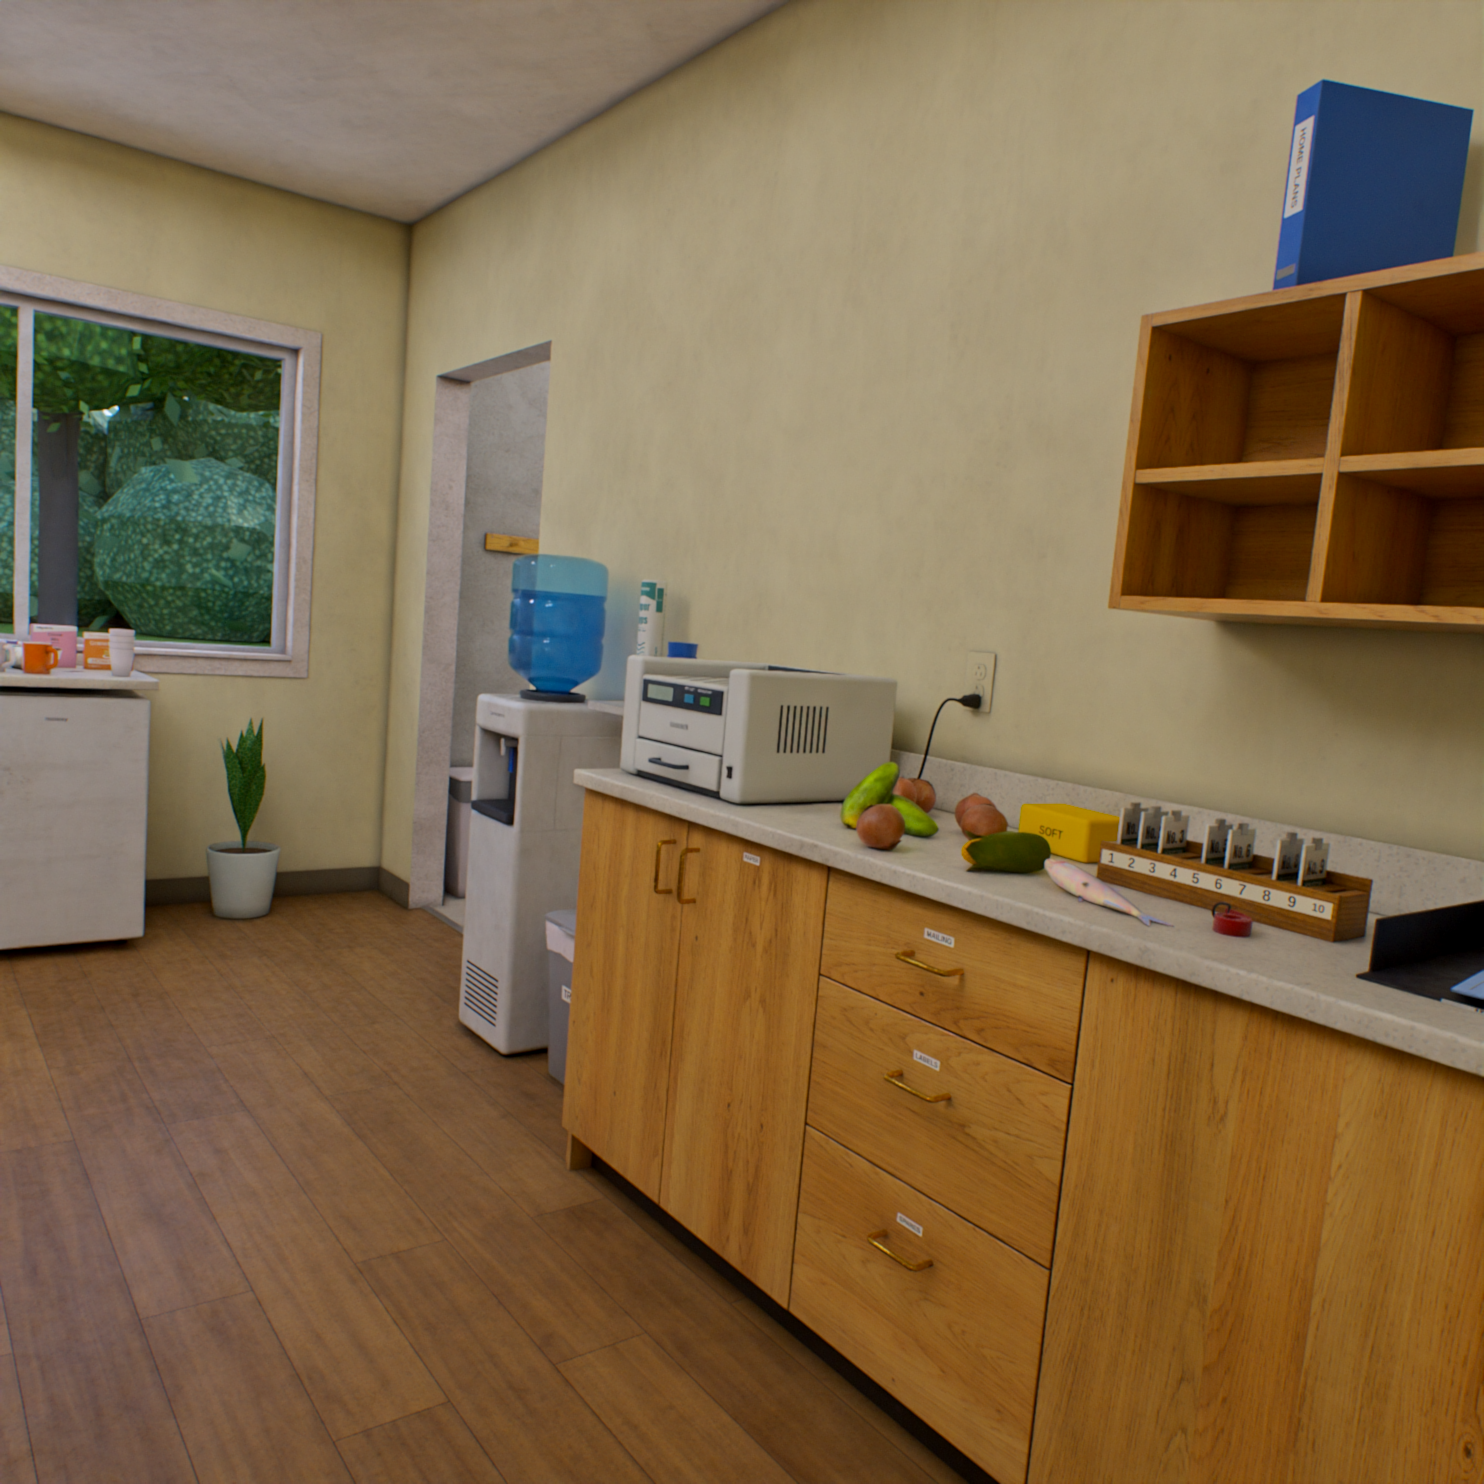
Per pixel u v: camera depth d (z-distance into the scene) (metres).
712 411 3.015
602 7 2.864
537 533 5.168
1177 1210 1.378
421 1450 1.709
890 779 2.013
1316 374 1.755
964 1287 1.644
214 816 4.525
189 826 4.476
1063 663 2.134
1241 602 1.563
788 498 2.767
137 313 4.142
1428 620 1.376
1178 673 1.948
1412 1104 1.170
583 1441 1.755
